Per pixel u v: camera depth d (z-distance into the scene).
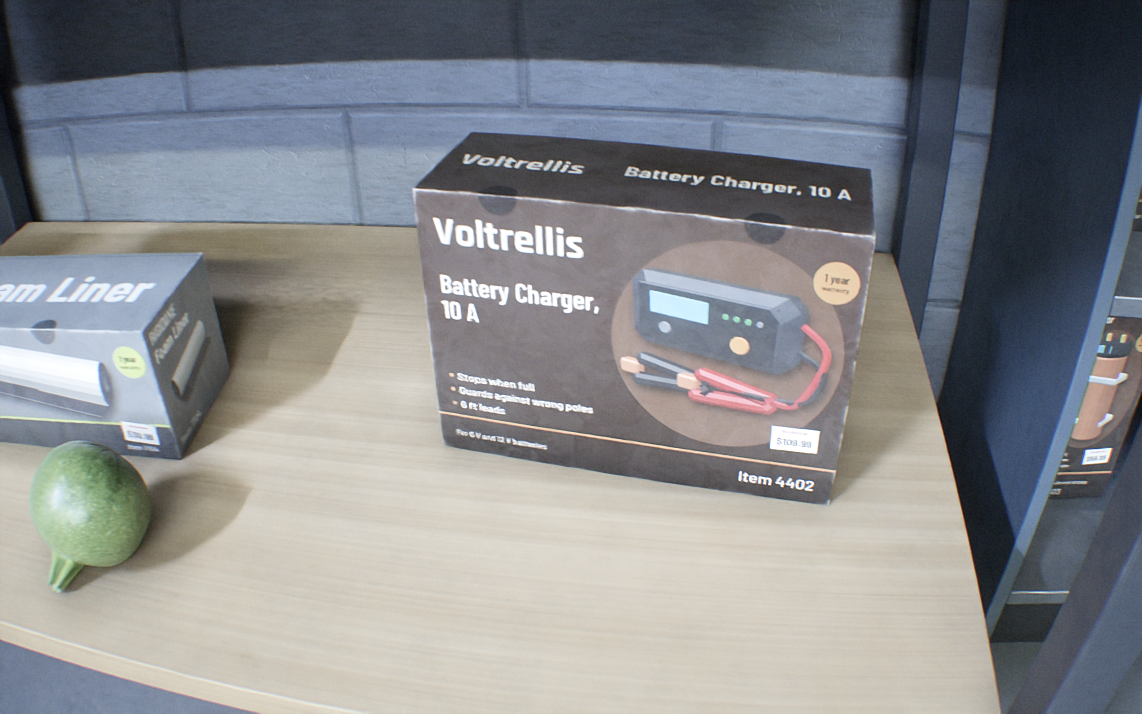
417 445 0.711
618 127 0.965
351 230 1.020
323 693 0.517
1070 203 0.669
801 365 0.585
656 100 0.942
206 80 1.001
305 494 0.665
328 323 0.860
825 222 0.541
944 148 0.845
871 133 0.921
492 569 0.603
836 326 0.563
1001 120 0.853
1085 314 0.634
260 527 0.636
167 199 1.096
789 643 0.540
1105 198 0.597
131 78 1.011
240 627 0.558
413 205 1.052
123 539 0.567
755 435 0.624
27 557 0.600
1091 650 0.381
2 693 0.804
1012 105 0.816
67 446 0.570
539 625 0.562
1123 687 0.776
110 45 0.990
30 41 0.998
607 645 0.547
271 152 1.040
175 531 0.630
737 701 0.507
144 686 0.834
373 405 0.754
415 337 0.836
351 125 1.008
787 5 0.865
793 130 0.935
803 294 0.558
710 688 0.516
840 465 0.675
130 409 0.673
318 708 0.511
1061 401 0.674
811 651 0.534
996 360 0.857
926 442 0.691
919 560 0.589
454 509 0.651
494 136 0.667
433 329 0.652
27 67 1.019
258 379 0.788
